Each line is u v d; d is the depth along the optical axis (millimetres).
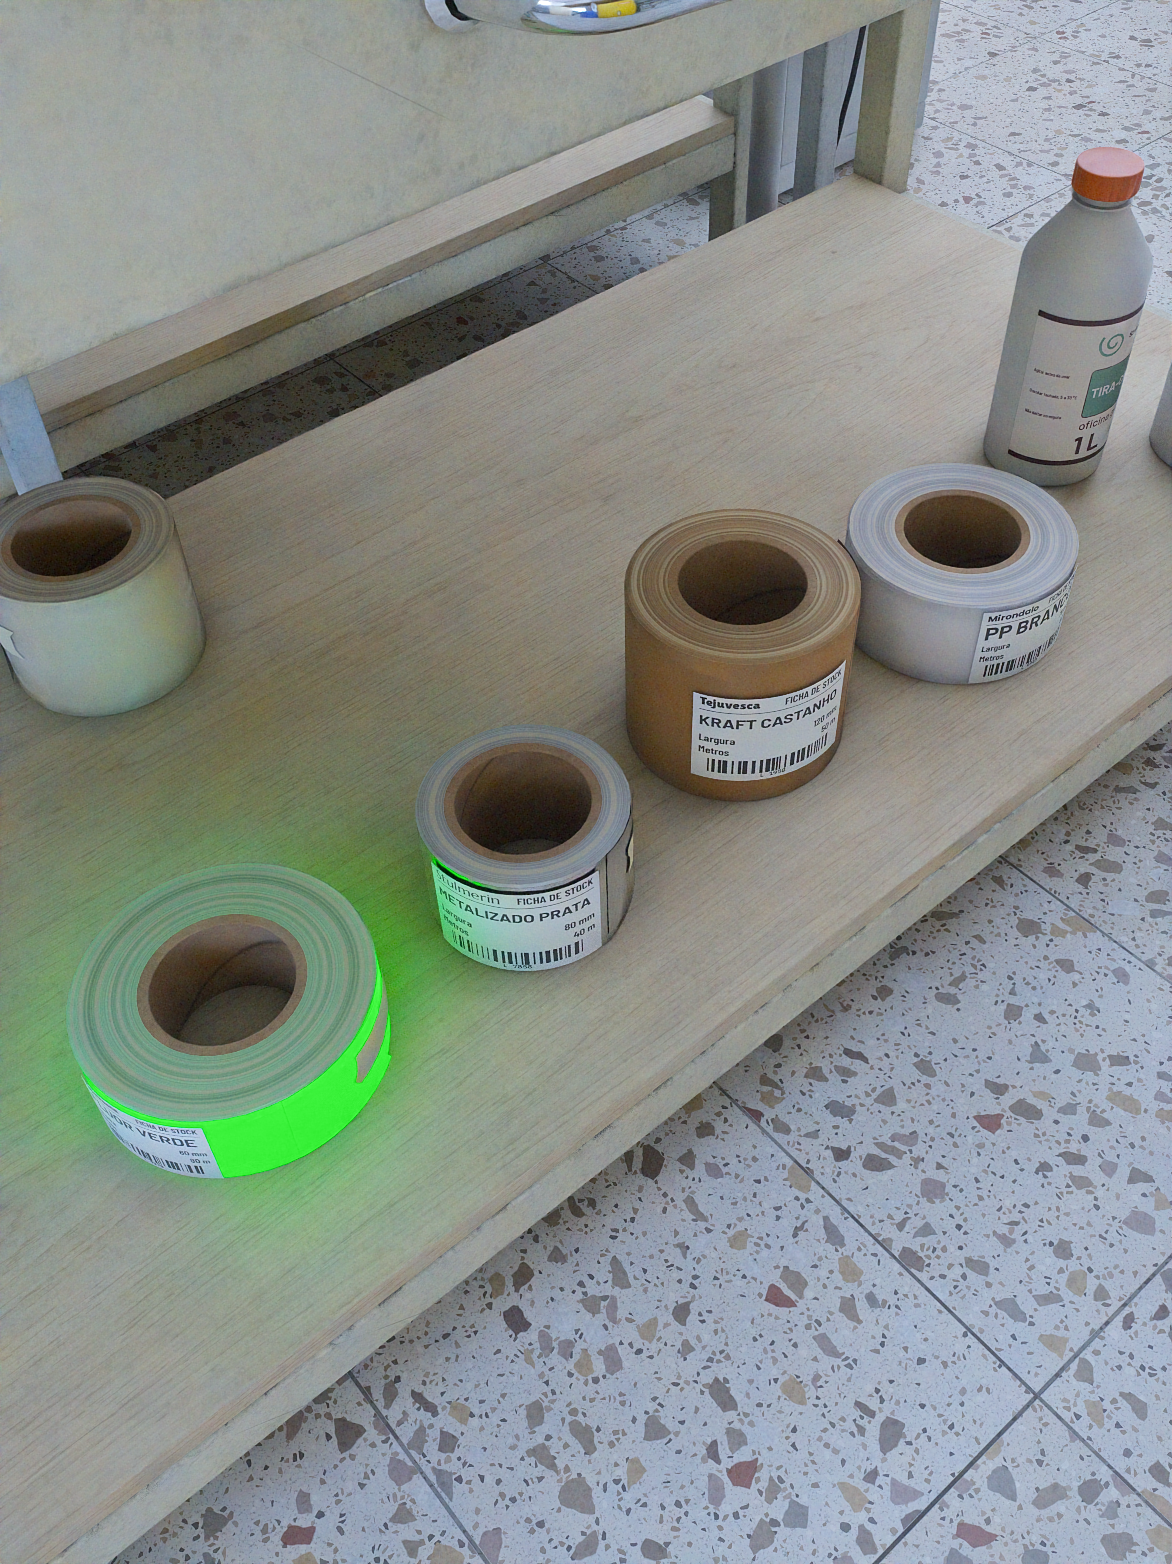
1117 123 1954
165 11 301
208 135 322
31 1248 750
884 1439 868
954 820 917
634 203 1535
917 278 1338
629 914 877
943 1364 895
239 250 342
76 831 932
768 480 1149
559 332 1296
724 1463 862
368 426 1211
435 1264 757
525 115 373
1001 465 1138
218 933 812
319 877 902
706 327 1295
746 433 1190
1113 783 1197
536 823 906
